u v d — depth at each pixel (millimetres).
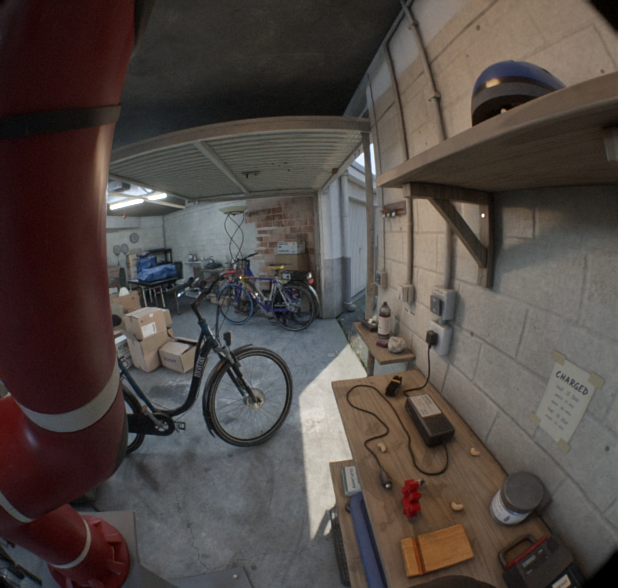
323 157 1961
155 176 1965
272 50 783
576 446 173
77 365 101
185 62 762
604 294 171
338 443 1517
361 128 1132
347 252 4033
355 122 1127
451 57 380
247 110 1396
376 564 349
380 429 582
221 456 1417
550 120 87
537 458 256
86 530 176
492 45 237
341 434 1602
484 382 478
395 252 1025
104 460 156
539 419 282
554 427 239
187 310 4887
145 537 714
